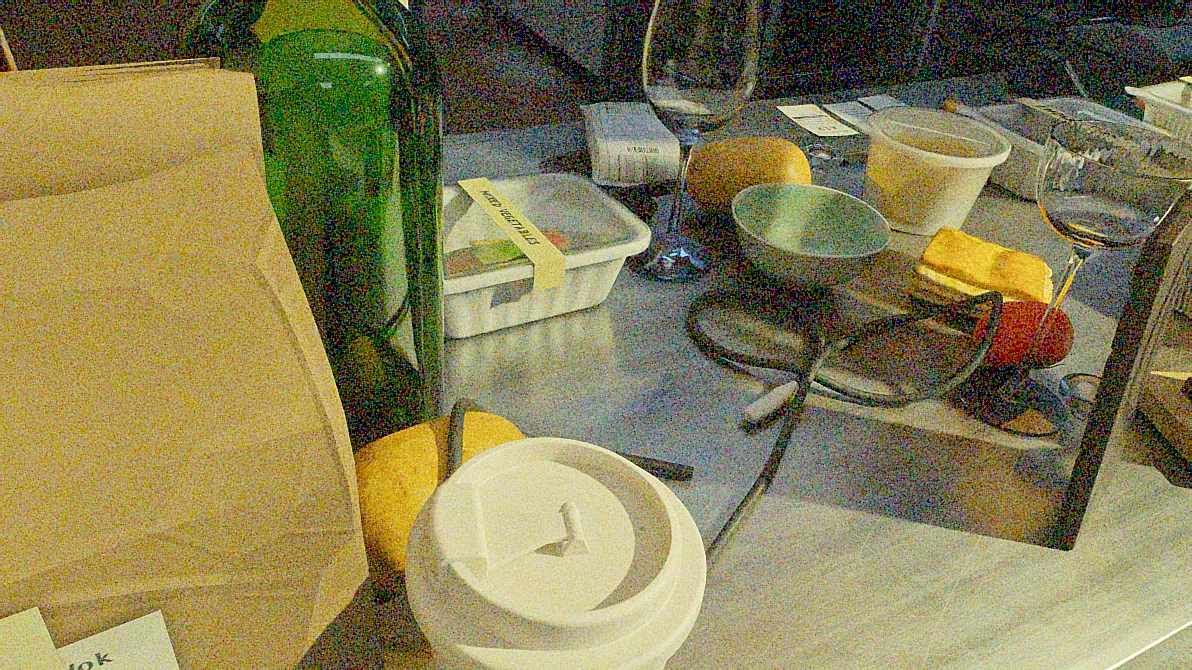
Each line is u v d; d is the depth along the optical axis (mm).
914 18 3163
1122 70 1300
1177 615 427
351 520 230
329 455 217
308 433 212
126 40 717
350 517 229
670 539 260
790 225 686
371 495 354
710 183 699
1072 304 669
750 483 473
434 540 243
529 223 567
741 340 587
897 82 3204
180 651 221
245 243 221
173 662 219
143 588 206
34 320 204
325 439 215
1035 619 415
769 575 421
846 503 467
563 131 1264
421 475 360
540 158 1177
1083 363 602
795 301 622
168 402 203
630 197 717
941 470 496
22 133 202
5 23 679
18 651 192
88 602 199
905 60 3149
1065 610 421
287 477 213
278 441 209
